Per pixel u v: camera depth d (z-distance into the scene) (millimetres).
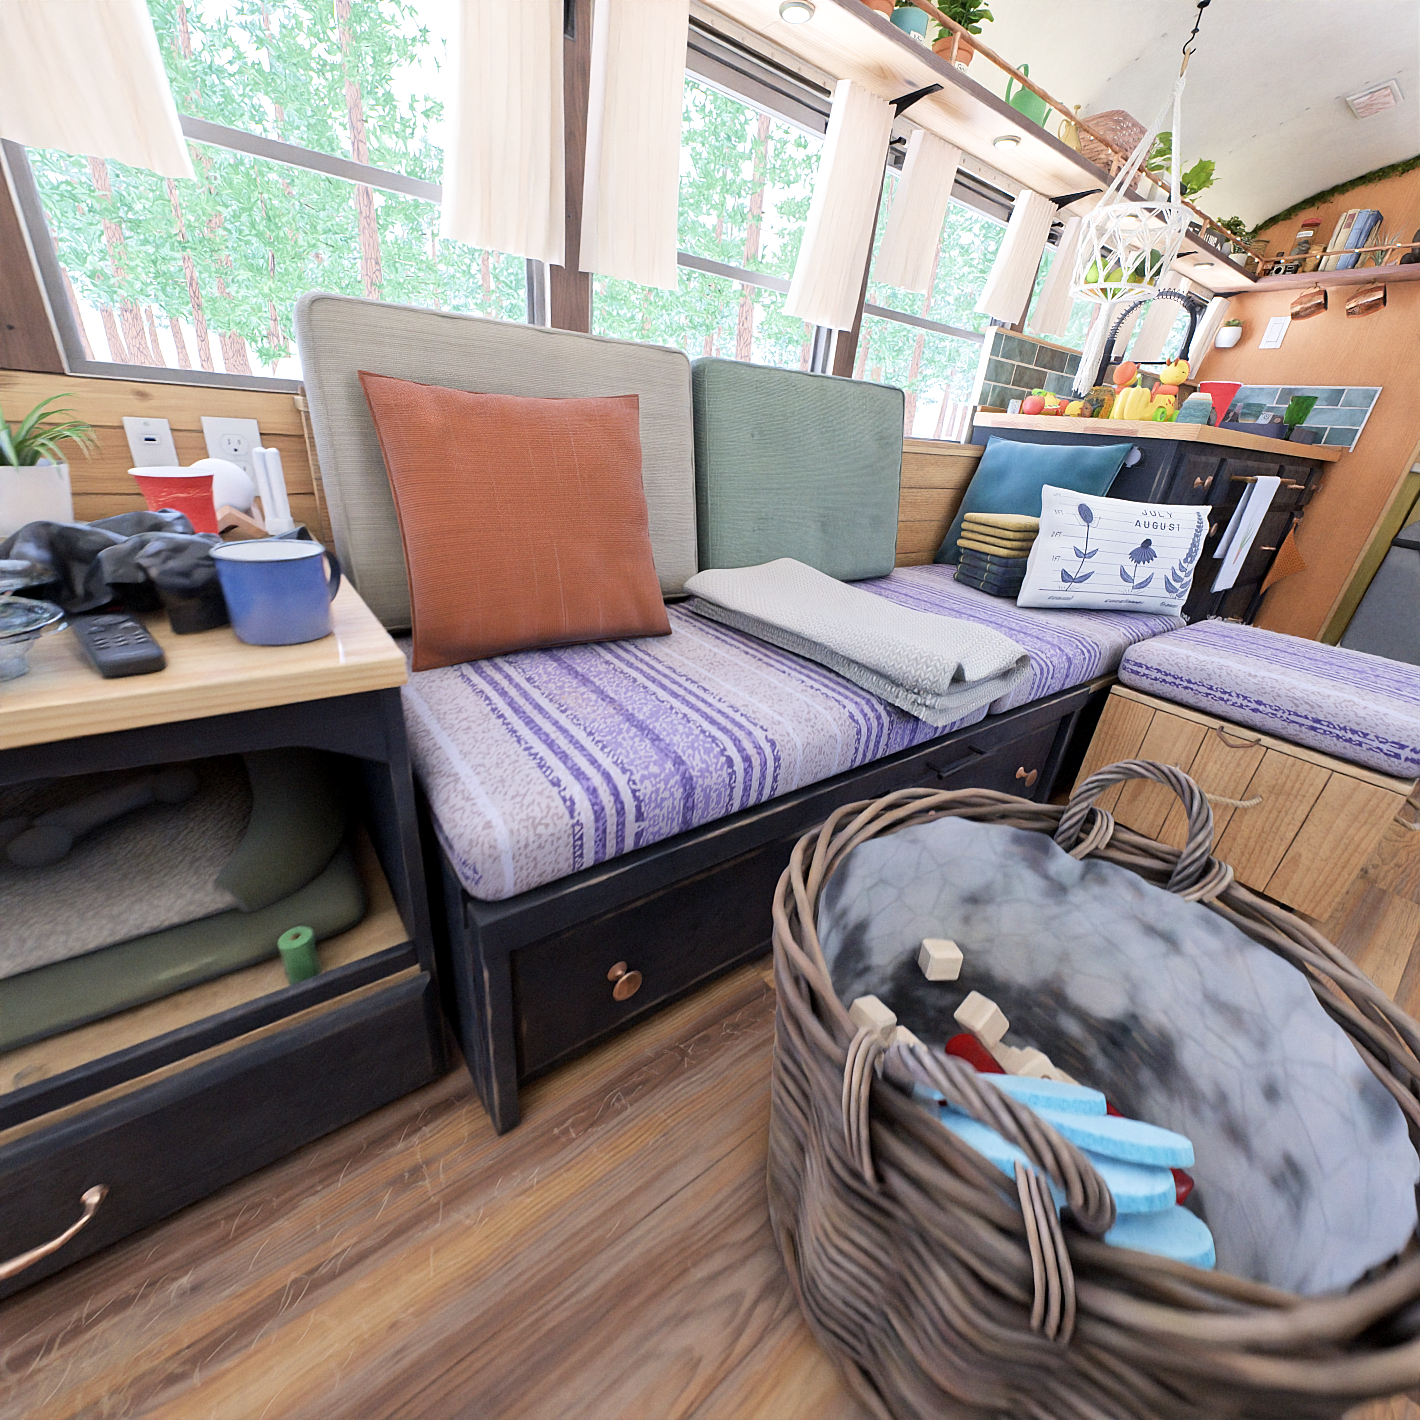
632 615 1021
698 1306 629
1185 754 1280
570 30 1021
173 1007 657
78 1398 537
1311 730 1113
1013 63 1557
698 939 875
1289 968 591
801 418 1356
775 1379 586
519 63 957
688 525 1245
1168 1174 531
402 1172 715
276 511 881
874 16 1136
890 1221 461
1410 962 1167
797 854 646
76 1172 568
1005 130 1472
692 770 728
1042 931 796
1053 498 1428
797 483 1385
